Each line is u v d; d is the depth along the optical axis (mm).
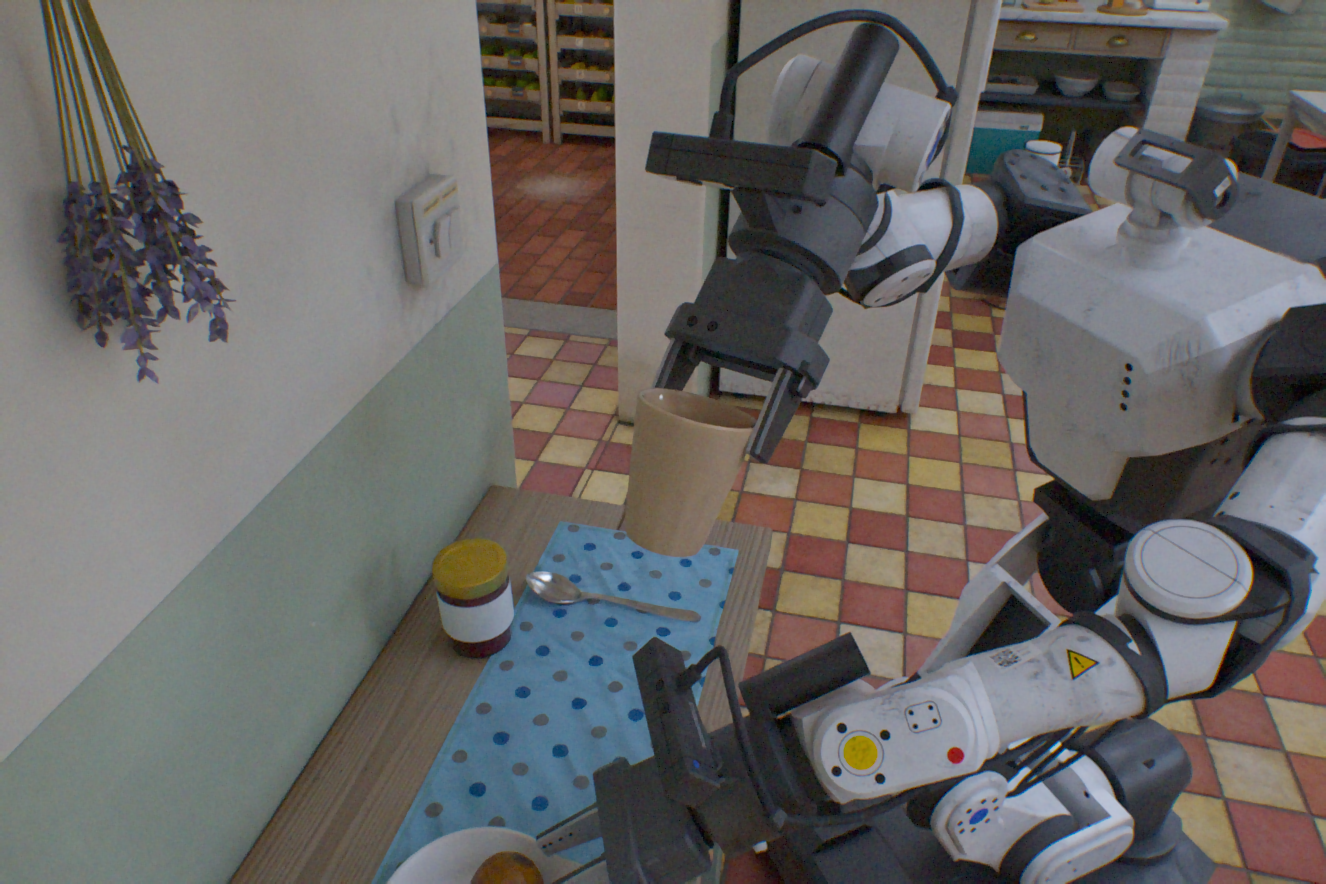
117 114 489
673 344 663
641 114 2414
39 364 510
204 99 605
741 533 1135
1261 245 887
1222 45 4966
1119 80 5168
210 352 645
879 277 883
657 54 2324
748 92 2539
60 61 496
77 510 550
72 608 556
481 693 918
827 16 590
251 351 690
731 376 3027
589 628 995
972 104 2426
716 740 688
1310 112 3411
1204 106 4892
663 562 1086
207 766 706
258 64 653
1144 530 672
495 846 760
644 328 2750
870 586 2332
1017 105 5136
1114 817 1407
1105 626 660
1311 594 647
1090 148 5169
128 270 507
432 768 844
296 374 750
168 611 639
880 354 2864
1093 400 924
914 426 2968
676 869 669
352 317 822
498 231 4361
